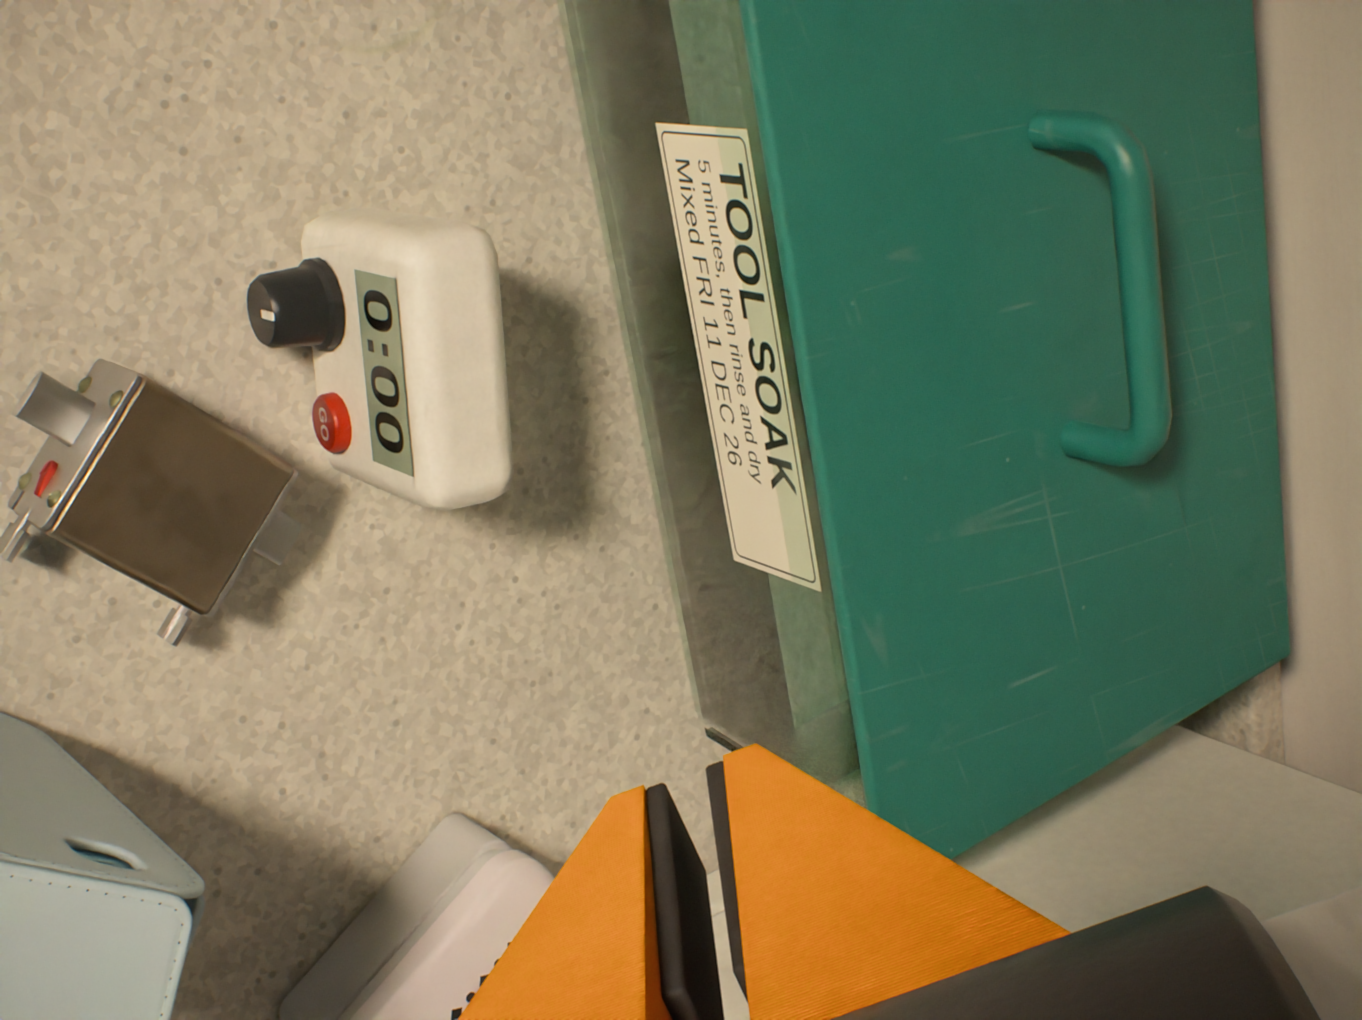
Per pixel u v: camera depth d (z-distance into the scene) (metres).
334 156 0.501
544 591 0.572
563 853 0.598
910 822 0.534
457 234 0.455
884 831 0.150
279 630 0.522
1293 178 0.611
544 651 0.576
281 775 0.532
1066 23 0.503
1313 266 0.617
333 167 0.502
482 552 0.556
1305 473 0.649
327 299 0.477
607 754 0.599
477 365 0.463
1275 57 0.601
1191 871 0.585
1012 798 0.558
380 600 0.539
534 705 0.579
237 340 0.496
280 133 0.491
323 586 0.527
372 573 0.535
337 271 0.478
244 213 0.490
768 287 0.487
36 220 0.459
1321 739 0.686
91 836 0.390
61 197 0.462
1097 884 0.585
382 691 0.545
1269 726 0.690
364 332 0.472
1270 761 0.643
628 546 0.587
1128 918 0.084
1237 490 0.590
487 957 0.531
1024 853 0.608
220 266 0.489
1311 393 0.635
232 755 0.521
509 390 0.549
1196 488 0.578
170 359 0.487
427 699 0.555
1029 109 0.502
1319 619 0.667
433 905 0.540
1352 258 0.604
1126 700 0.580
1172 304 0.553
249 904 0.535
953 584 0.524
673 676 0.609
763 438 0.515
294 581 0.521
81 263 0.468
